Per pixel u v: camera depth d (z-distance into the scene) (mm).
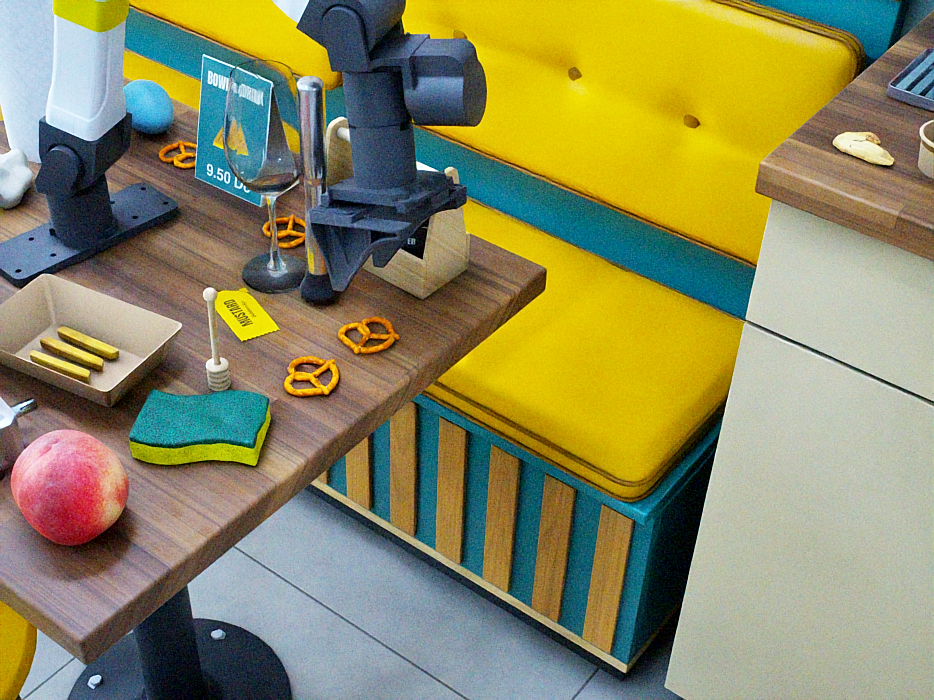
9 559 1005
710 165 1664
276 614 1895
